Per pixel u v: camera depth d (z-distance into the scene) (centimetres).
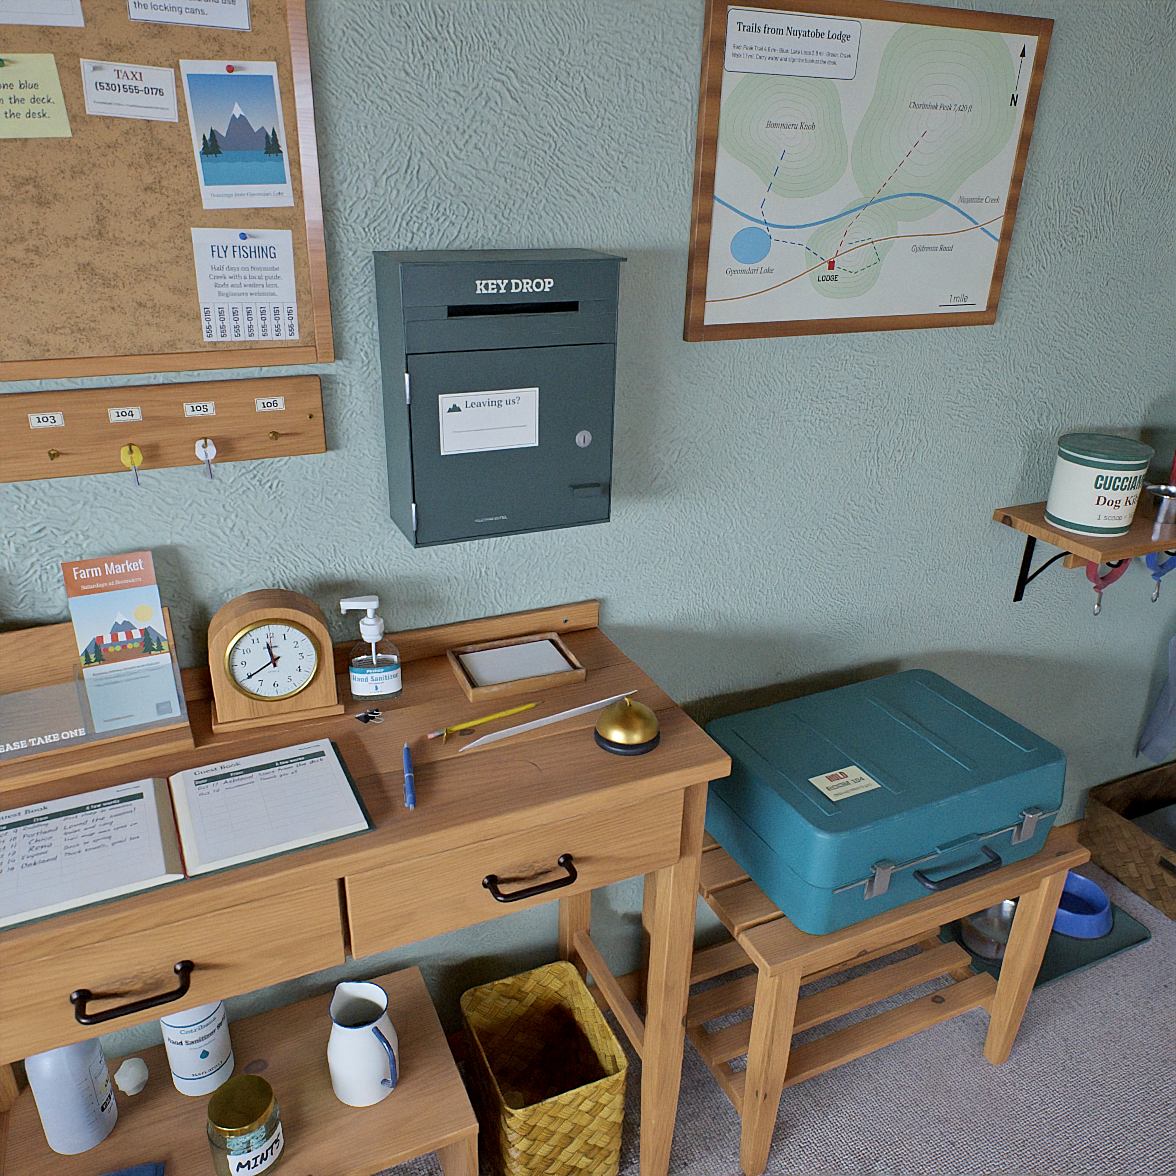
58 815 105.0
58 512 115.6
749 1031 169.9
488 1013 165.5
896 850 139.9
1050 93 152.0
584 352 122.2
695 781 119.5
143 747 116.7
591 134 124.6
